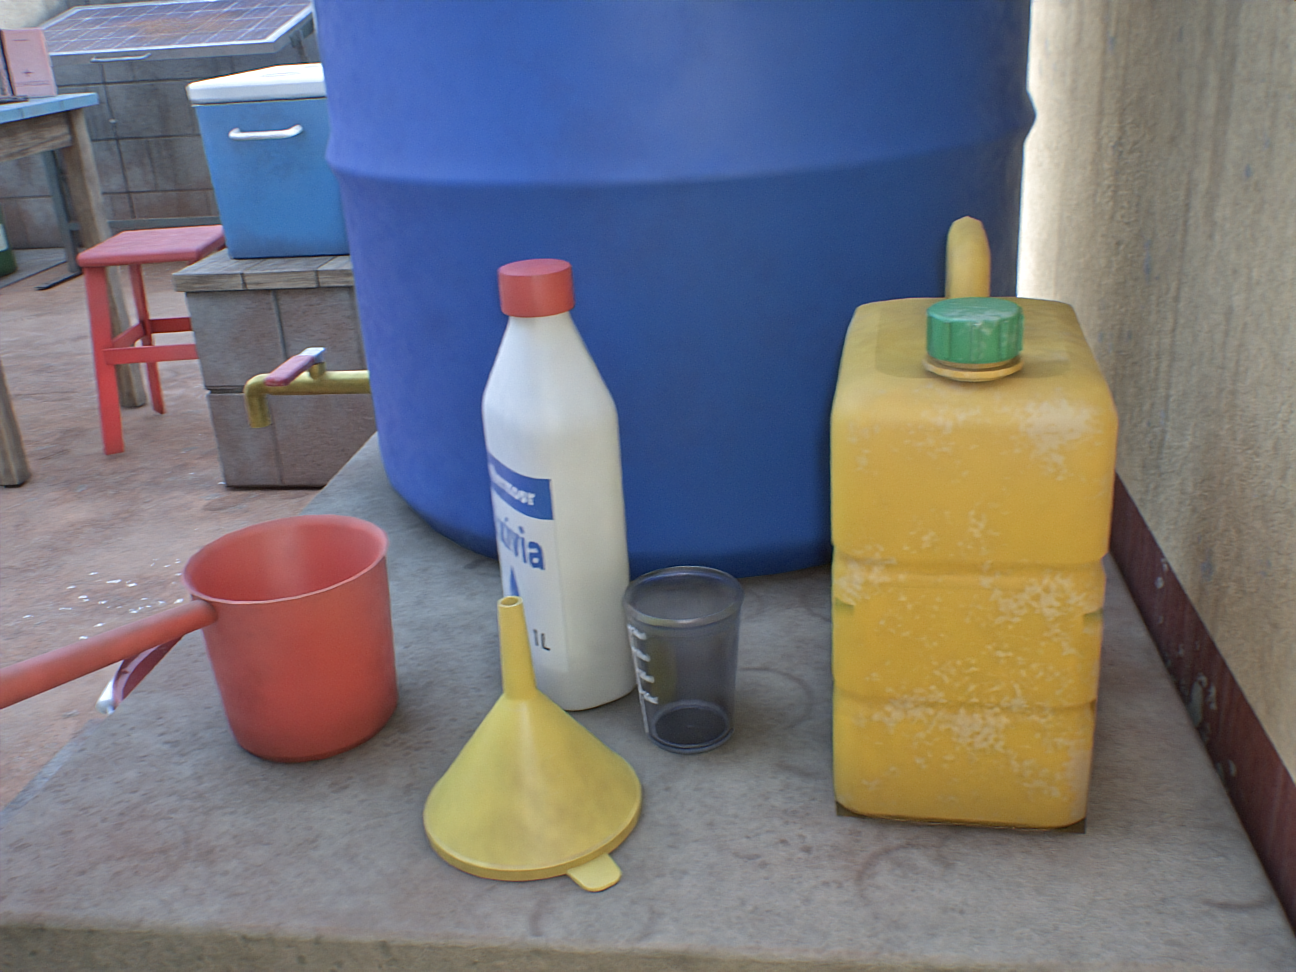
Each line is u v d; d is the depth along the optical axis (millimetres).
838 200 800
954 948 557
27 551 2305
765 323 817
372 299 947
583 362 699
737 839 635
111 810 691
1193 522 725
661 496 860
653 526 869
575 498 702
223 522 2375
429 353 898
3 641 1981
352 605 698
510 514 729
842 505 580
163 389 3215
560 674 743
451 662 819
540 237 809
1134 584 866
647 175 771
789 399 839
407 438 962
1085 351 597
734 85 759
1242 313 637
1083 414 540
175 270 4627
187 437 2850
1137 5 844
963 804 623
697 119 764
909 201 824
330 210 2366
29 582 2179
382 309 932
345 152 906
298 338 2374
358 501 1086
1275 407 591
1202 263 704
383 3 809
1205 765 668
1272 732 599
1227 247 660
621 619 745
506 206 807
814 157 779
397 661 824
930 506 566
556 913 594
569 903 599
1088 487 549
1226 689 668
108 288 2954
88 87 4893
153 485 2580
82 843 666
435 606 894
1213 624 689
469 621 870
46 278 4638
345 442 2446
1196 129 713
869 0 763
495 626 861
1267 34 598
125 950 612
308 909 607
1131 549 874
